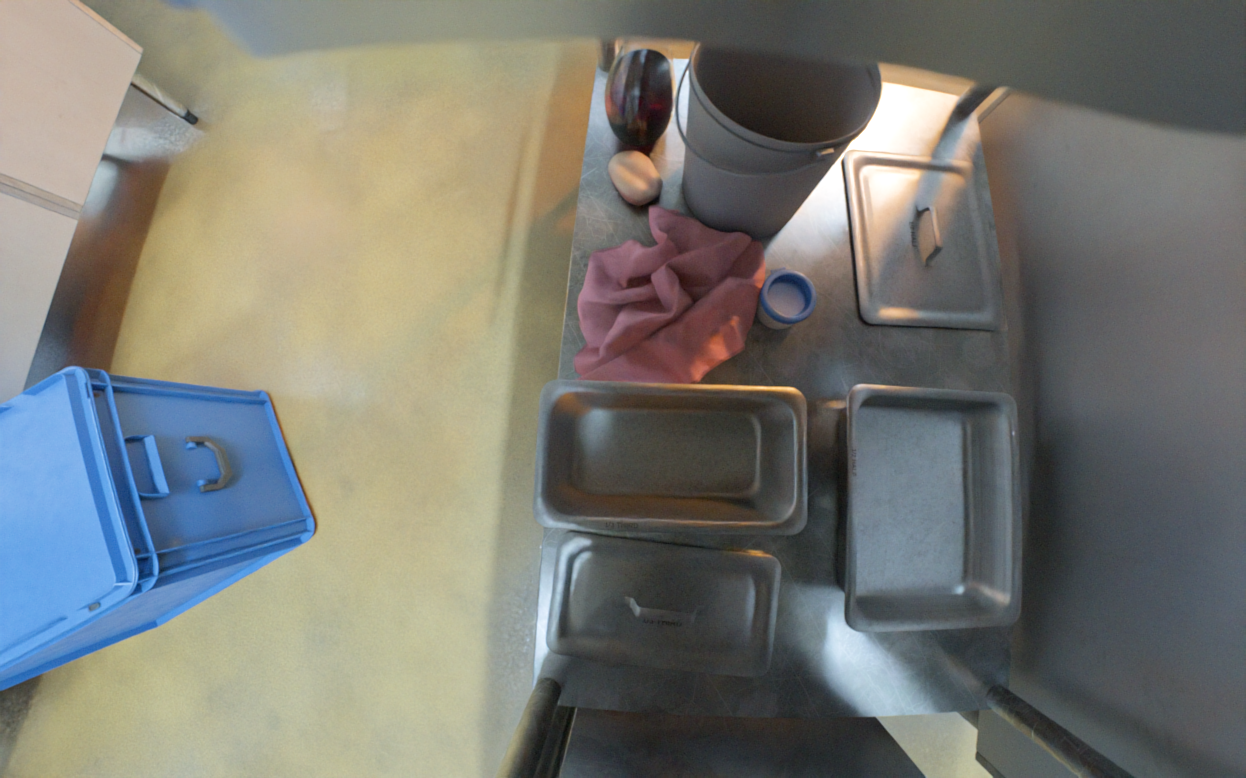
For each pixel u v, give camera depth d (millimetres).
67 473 401
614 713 487
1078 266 439
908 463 485
